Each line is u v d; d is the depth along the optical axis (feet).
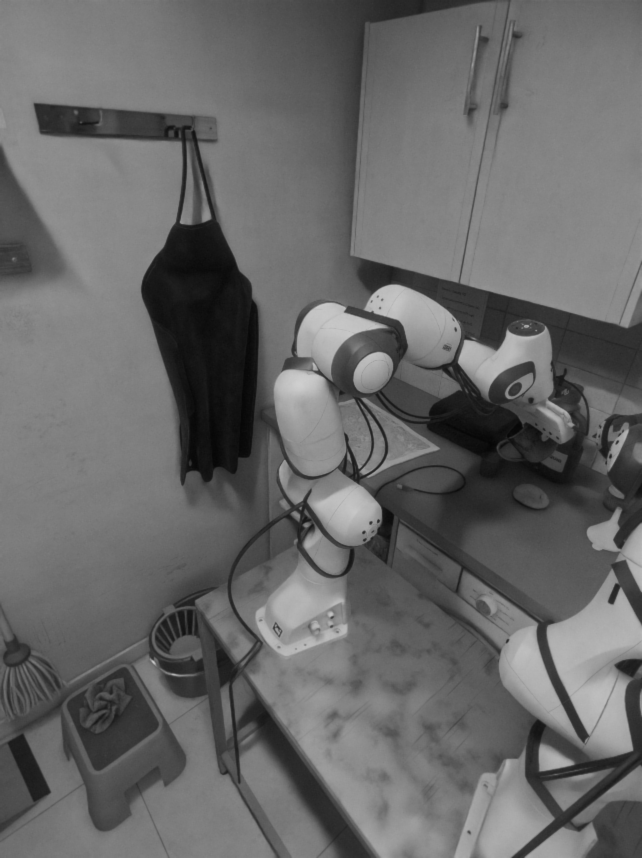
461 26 3.701
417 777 2.715
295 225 4.975
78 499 4.642
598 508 4.364
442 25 3.809
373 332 2.298
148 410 4.742
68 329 3.958
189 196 4.155
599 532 3.945
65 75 3.285
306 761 2.832
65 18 3.166
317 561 3.196
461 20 3.688
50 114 3.295
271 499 6.341
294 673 3.219
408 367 6.486
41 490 4.366
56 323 3.881
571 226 3.530
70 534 4.740
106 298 4.053
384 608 3.707
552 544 3.931
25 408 3.991
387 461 4.842
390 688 3.158
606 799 1.948
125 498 4.984
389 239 4.857
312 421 2.520
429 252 4.539
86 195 3.653
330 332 2.370
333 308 2.515
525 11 3.343
